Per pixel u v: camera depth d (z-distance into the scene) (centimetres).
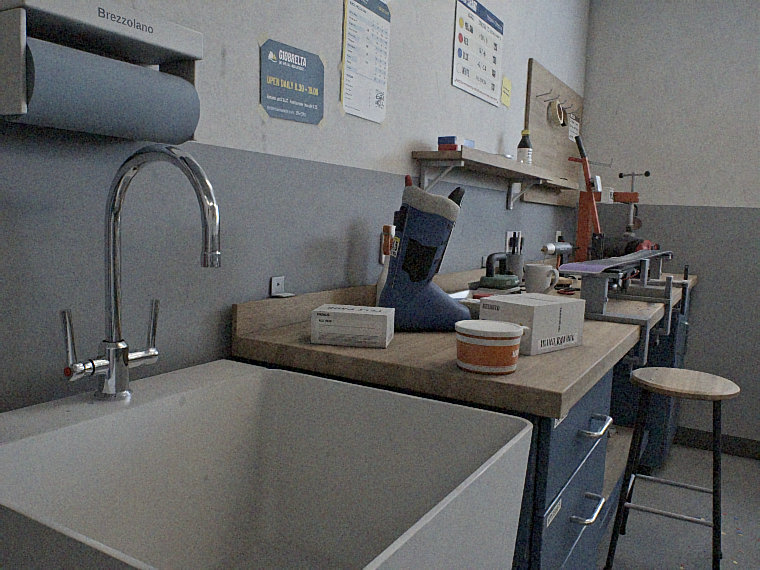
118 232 89.7
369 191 162.4
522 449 84.3
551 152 295.4
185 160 80.8
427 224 128.2
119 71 84.6
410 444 99.3
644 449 276.7
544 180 253.2
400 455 100.2
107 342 90.5
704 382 203.4
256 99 123.2
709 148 317.5
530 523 97.2
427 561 60.4
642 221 335.7
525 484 95.8
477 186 225.3
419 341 122.5
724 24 310.0
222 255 119.1
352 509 104.8
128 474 87.7
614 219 342.7
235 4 116.1
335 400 106.2
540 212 294.9
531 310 112.7
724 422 323.2
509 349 98.3
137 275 102.8
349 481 105.0
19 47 73.5
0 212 83.0
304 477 109.6
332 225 149.5
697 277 324.5
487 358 97.9
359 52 152.2
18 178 84.6
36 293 88.3
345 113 150.0
